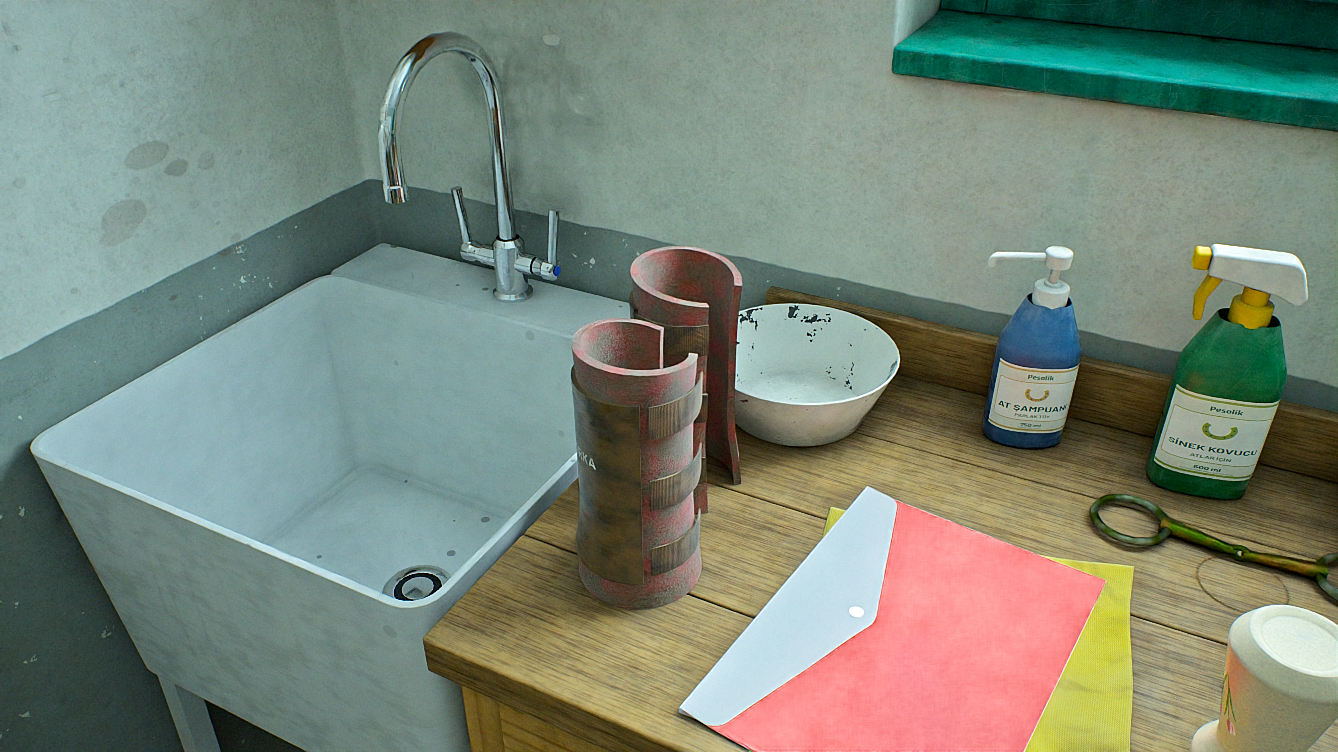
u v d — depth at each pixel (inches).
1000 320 45.27
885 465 41.86
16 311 42.66
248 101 50.35
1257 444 38.34
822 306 46.93
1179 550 37.47
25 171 41.55
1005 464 41.86
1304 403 41.04
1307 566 35.97
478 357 54.21
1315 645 24.61
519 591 35.95
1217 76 36.86
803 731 30.72
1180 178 39.14
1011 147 41.49
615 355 34.00
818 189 46.33
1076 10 43.02
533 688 32.46
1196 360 37.58
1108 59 38.78
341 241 58.39
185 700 52.16
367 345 57.87
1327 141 36.35
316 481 59.06
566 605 35.37
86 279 45.07
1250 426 37.89
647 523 33.65
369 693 39.99
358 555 55.67
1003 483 40.82
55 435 44.52
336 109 55.62
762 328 47.11
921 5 43.26
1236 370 37.02
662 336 33.86
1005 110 40.91
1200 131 38.06
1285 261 35.21
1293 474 41.17
